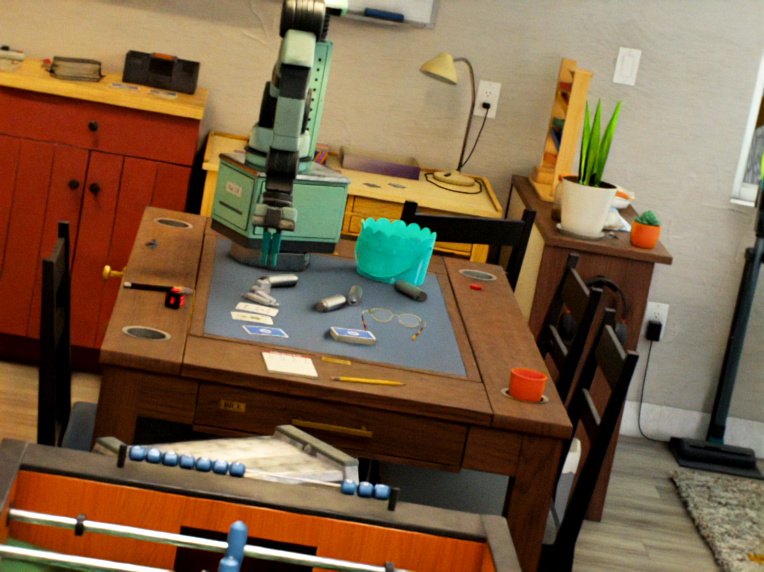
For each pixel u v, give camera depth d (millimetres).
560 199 6856
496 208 6775
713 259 7393
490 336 5156
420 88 7229
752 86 7274
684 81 7261
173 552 3270
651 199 7340
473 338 5106
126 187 6858
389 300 5331
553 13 7195
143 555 3269
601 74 7244
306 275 5434
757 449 7526
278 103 5062
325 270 5528
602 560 6175
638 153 7305
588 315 5342
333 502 3309
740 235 7379
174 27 7154
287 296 5180
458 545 3286
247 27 7164
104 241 6891
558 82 7145
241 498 3257
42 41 7146
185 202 6876
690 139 7303
